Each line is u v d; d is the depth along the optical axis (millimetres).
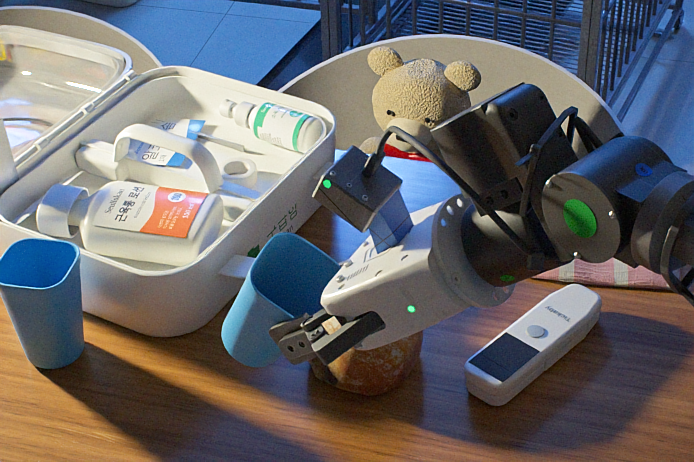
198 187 1229
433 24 2964
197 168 1285
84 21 1828
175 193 1183
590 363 1112
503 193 782
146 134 1219
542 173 755
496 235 788
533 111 761
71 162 1279
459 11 3010
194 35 3093
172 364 1123
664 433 1046
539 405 1074
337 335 843
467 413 1069
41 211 1171
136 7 3211
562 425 1055
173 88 1370
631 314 1160
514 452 1034
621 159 718
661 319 1154
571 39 3035
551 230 745
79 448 1048
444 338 1141
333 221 1278
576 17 2977
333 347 843
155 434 1058
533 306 1171
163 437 1055
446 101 1504
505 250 787
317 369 1095
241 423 1066
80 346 1124
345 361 1065
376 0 2679
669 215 689
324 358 844
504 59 1734
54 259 1112
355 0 3065
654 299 1175
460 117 772
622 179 709
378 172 856
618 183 706
